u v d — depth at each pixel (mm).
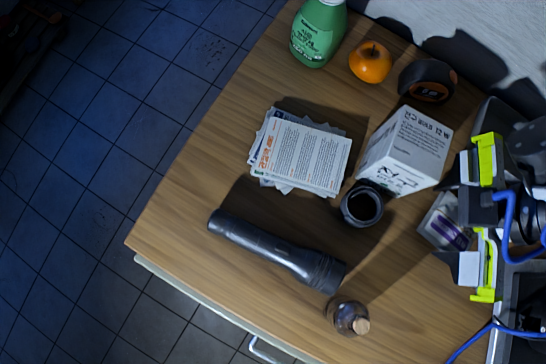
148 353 1173
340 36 412
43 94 1339
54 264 1216
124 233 1251
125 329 1186
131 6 1428
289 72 469
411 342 410
